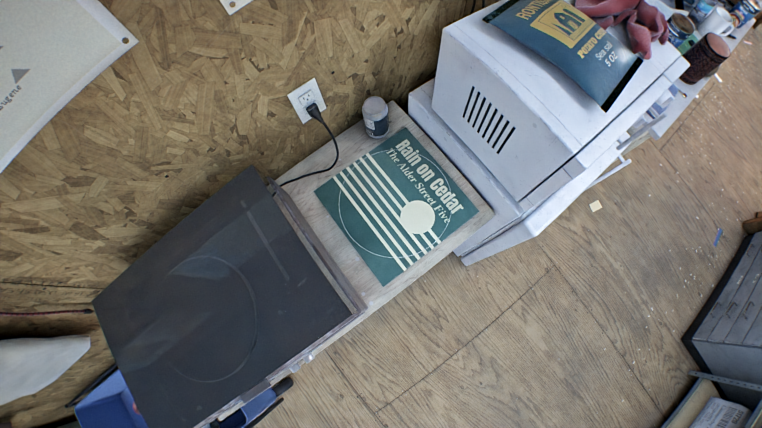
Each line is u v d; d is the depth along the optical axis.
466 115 0.612
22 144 0.265
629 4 0.452
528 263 1.474
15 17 0.177
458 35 0.472
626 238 1.492
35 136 0.274
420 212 0.754
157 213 0.565
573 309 1.411
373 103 0.700
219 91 0.450
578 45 0.406
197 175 0.571
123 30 0.270
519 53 0.462
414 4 0.563
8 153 0.257
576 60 0.409
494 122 0.544
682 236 1.486
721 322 1.160
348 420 1.307
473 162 0.707
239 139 0.578
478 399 1.321
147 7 0.271
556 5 0.434
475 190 0.797
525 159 0.535
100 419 0.930
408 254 0.730
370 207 0.759
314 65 0.549
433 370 1.365
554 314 1.409
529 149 0.505
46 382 0.562
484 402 1.317
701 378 1.191
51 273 0.443
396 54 0.678
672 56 0.471
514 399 1.315
